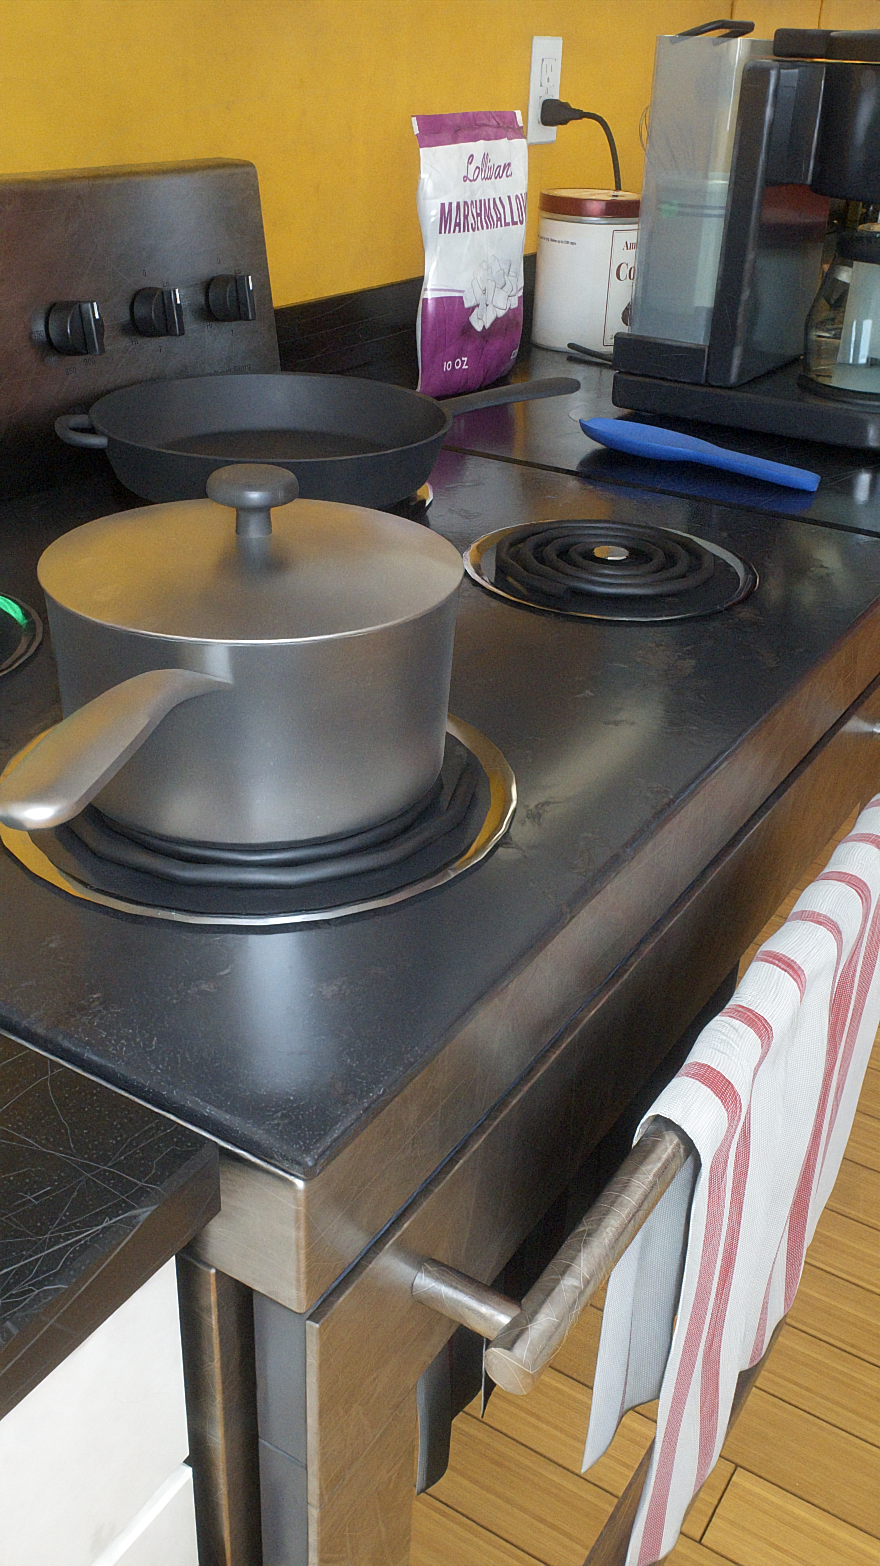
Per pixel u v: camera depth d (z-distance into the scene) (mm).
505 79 1592
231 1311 527
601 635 854
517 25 1582
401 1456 599
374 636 560
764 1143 733
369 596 572
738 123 1184
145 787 583
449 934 568
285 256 1351
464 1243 593
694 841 730
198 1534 591
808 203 1300
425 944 561
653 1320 769
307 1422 518
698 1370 736
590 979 650
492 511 1063
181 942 556
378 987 535
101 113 1113
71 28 1065
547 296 1584
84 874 597
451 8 1468
